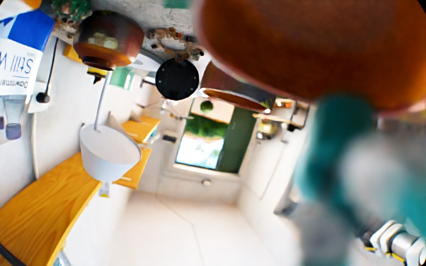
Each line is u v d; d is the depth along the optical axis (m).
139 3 0.106
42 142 0.259
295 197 1.918
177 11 0.122
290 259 1.348
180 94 0.312
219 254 1.618
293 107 1.807
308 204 2.393
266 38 0.094
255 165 2.914
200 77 0.425
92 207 0.709
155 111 2.367
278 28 0.087
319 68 0.090
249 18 0.080
